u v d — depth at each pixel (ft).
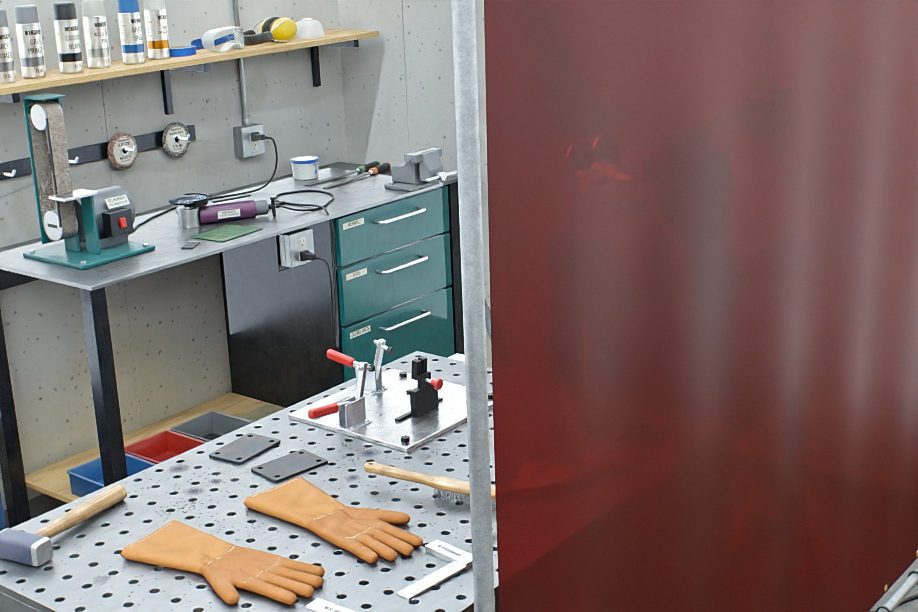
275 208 13.869
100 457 13.377
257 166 15.603
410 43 15.683
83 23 13.018
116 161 13.832
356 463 8.094
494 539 7.074
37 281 13.464
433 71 15.576
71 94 13.439
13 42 12.833
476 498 5.507
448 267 15.603
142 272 12.018
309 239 13.728
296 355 14.838
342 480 7.865
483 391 5.372
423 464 8.043
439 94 15.609
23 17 12.368
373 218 14.421
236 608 6.486
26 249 12.957
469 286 5.237
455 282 15.804
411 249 15.013
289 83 15.803
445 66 15.447
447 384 9.246
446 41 15.345
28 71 12.510
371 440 8.389
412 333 15.262
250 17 15.162
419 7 15.462
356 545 6.939
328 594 6.583
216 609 6.484
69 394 13.990
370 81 16.224
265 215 13.979
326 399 9.055
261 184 15.514
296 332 14.740
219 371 15.630
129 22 13.213
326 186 15.174
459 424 8.606
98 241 12.465
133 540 7.221
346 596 6.573
